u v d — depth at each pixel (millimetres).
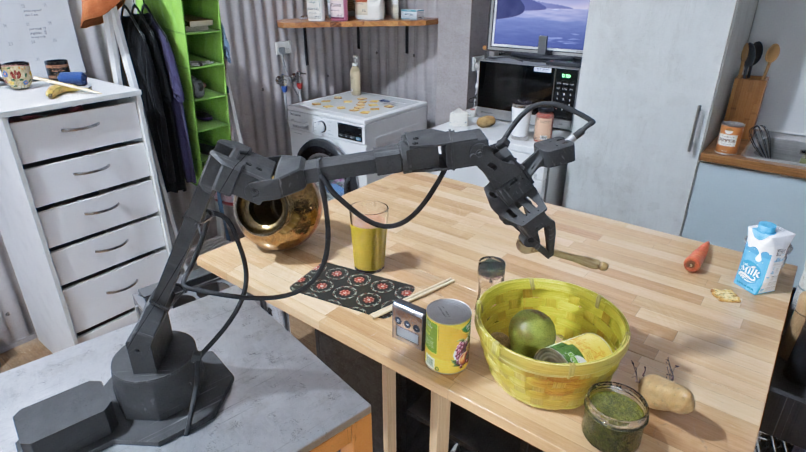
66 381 895
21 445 710
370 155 725
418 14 2983
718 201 2049
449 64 2940
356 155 733
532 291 975
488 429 1437
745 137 2162
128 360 816
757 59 2114
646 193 2209
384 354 941
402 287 1141
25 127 1777
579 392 795
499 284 948
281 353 955
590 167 2322
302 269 1218
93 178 1989
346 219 1468
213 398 843
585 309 939
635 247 1305
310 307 1077
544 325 847
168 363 809
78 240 2235
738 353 940
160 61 2127
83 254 2033
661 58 2009
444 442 1112
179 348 842
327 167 707
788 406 869
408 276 1187
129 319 2253
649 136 2127
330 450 811
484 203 1563
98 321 2149
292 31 3173
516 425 792
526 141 2356
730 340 973
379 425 1613
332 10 2949
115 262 2140
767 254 1070
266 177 698
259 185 677
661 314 1048
